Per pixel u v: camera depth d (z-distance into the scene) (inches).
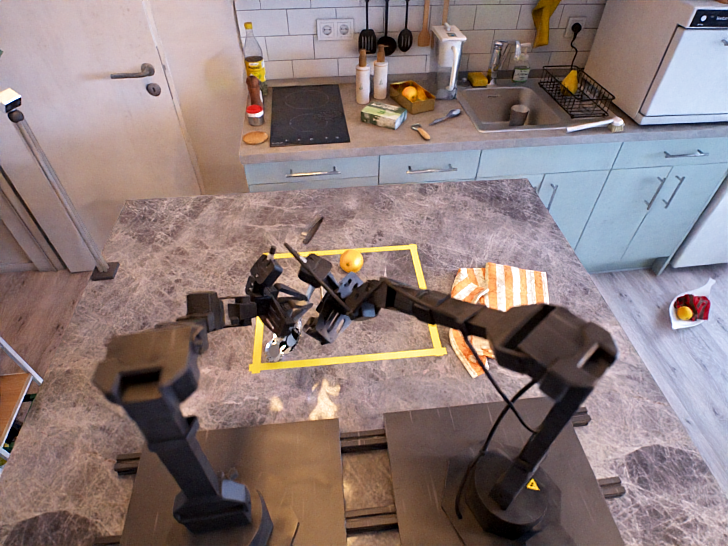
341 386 38.30
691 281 94.40
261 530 26.71
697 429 70.49
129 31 62.97
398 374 39.24
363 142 62.75
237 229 52.99
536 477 28.55
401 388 38.25
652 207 80.13
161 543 28.27
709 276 95.58
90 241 44.07
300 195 58.06
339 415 36.40
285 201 57.09
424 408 36.96
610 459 34.05
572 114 70.75
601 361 18.78
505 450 29.80
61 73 65.48
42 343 80.39
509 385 38.60
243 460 32.23
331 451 32.83
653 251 89.25
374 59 76.11
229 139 83.08
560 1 73.34
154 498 30.21
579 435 35.42
